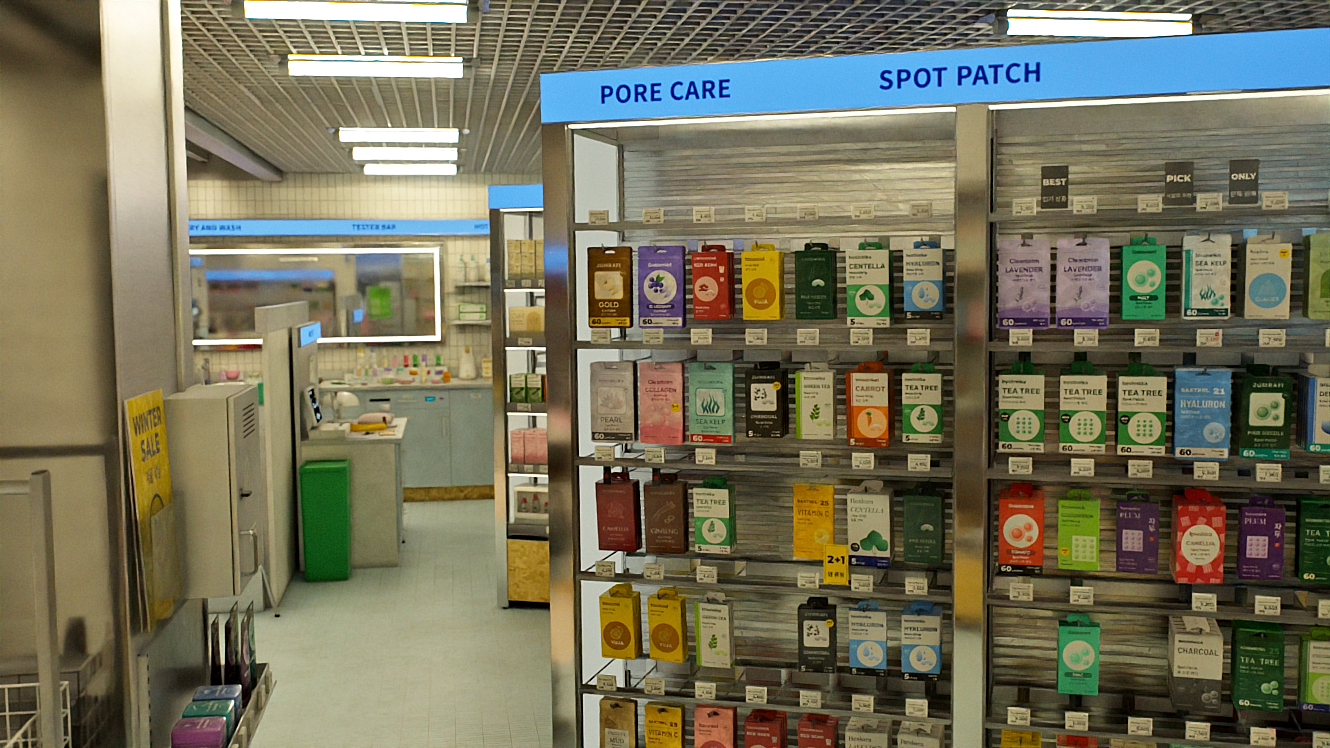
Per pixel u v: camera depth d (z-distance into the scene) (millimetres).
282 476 7086
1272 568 2683
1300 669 2687
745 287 2940
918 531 2878
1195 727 2677
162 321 2720
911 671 2917
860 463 2831
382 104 6300
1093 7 4235
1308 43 2516
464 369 10165
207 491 2714
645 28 4496
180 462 2700
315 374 8455
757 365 2904
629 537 3086
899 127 3477
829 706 2904
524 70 5323
